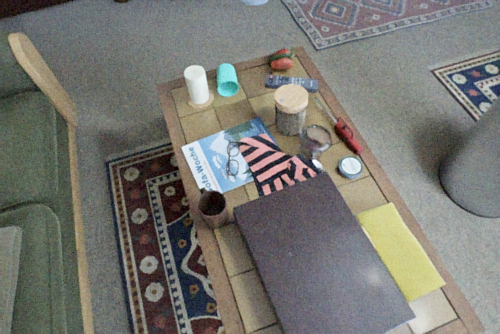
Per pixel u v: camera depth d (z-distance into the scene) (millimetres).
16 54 1267
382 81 1910
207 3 2351
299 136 1077
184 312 1289
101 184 1604
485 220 1457
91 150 1711
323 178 914
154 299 1316
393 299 747
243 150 1036
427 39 2093
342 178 993
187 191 983
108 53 2102
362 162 1020
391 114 1782
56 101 1502
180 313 1287
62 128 1520
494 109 1204
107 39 2175
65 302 1019
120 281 1362
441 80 1895
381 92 1866
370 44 2079
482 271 1343
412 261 849
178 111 1145
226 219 907
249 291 832
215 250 889
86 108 1863
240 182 987
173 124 1116
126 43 2147
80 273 1226
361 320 727
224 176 999
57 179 1245
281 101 966
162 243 1436
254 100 1162
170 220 1491
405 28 2150
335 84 1906
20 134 1237
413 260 850
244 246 893
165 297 1319
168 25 2232
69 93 1928
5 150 1195
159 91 1197
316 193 891
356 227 839
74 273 1192
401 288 818
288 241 825
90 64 2053
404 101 1828
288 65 1191
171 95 1186
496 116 1181
